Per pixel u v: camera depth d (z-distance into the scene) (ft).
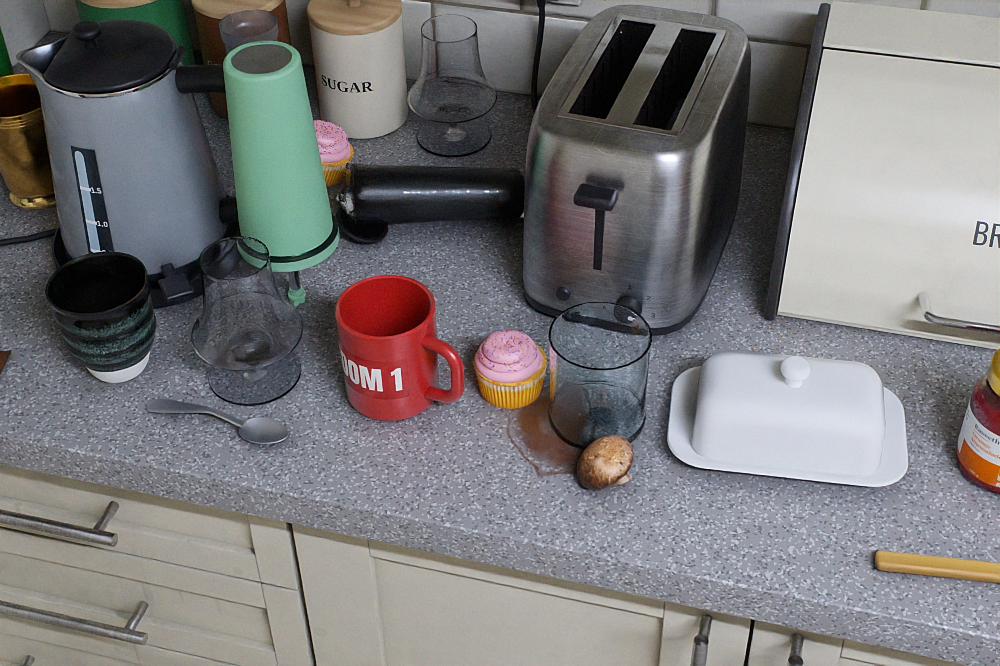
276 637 4.312
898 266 3.895
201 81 3.907
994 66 4.283
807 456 3.573
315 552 3.966
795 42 4.624
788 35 4.609
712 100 3.840
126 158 3.902
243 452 3.718
